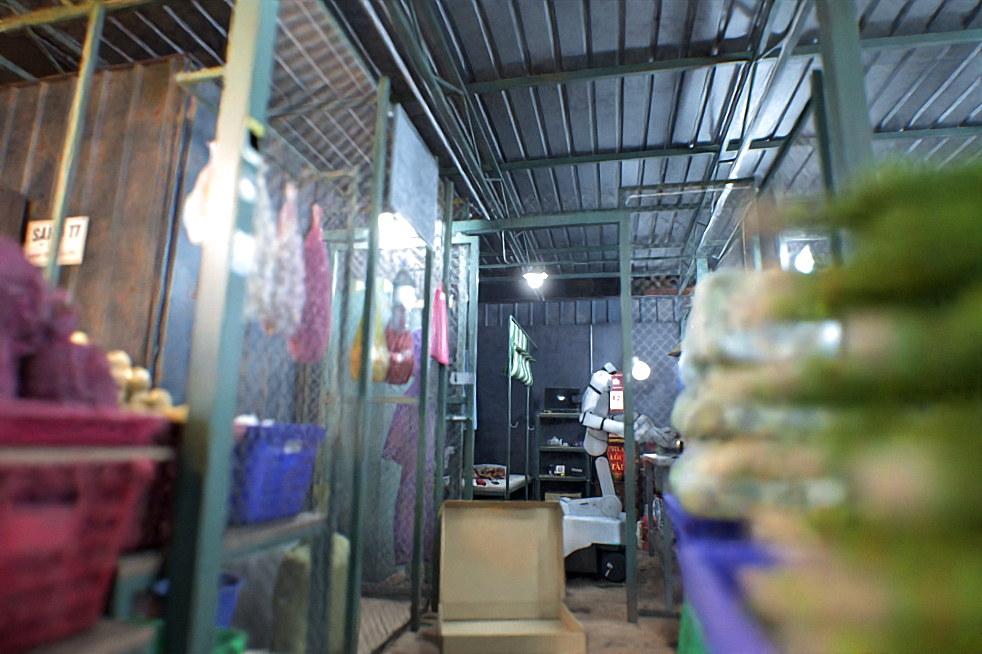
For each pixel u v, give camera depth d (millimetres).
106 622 1093
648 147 4475
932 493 338
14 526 868
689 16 3095
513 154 4633
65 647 957
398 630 2432
